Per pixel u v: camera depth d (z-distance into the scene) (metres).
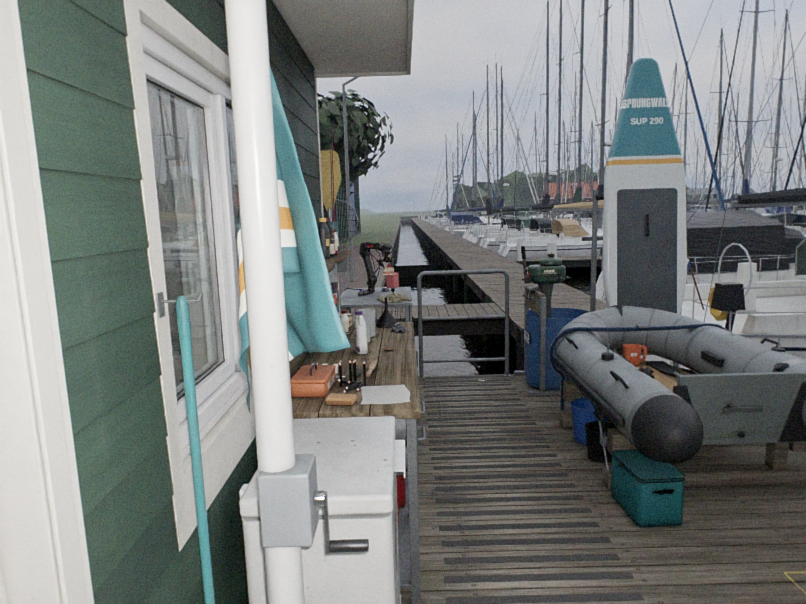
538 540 2.832
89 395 0.995
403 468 1.779
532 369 5.185
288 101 2.841
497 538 2.864
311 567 1.606
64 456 0.911
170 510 1.320
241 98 1.074
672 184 5.201
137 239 1.189
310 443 1.946
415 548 2.358
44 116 0.893
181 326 1.280
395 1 2.627
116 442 1.084
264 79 1.083
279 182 1.250
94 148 1.034
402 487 2.985
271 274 1.132
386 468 1.739
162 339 1.293
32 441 0.858
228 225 1.916
